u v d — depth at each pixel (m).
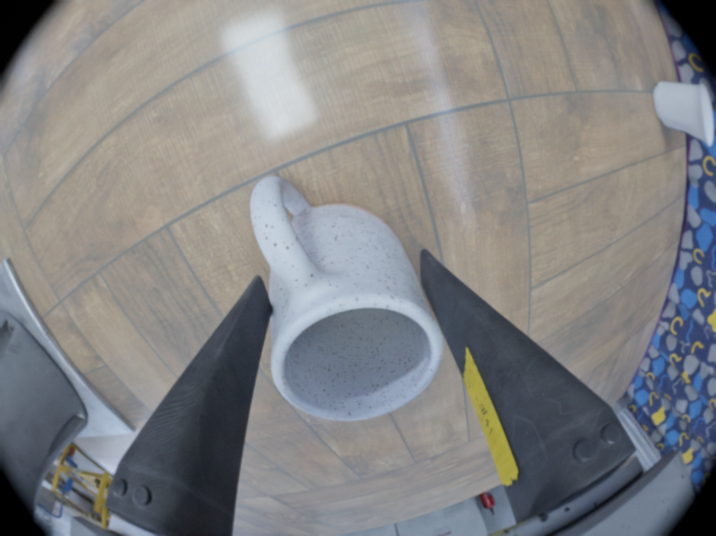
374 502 0.479
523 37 0.152
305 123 0.171
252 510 0.449
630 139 0.202
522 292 0.265
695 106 0.103
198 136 0.161
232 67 0.144
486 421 0.060
